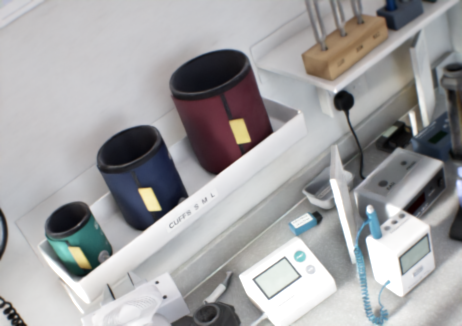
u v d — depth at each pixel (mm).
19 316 1138
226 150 1079
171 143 1249
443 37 1618
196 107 1033
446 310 1158
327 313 1242
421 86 1475
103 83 1121
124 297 842
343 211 1225
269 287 1246
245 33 1257
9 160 1071
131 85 1155
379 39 1192
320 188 1495
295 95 1392
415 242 1159
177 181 1062
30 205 1124
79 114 1116
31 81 1043
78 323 1276
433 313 1163
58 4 1020
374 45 1189
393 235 1172
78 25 1054
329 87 1152
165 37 1158
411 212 1305
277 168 1439
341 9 1148
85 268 1033
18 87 1033
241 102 1041
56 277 1208
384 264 1187
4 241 1047
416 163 1347
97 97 1124
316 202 1452
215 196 1068
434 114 1572
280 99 1371
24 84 1038
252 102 1057
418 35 1448
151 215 1051
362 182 1361
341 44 1155
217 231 1403
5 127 1045
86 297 992
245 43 1266
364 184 1355
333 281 1253
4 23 977
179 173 1169
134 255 1015
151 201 1026
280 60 1265
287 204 1471
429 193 1328
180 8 1153
